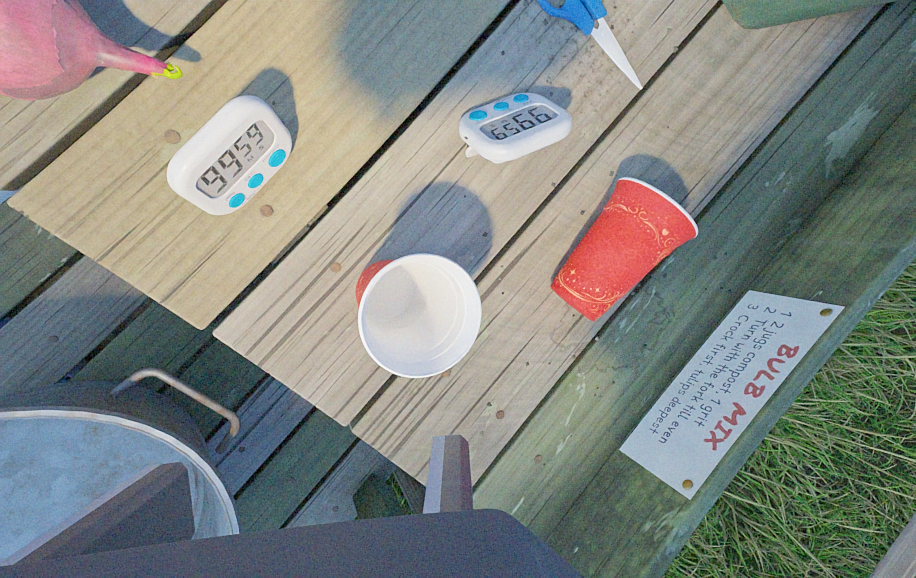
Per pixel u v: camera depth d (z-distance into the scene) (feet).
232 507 1.718
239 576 0.220
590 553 1.587
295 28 1.254
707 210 1.764
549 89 1.494
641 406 1.788
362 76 1.318
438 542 0.228
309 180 1.310
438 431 1.540
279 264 1.320
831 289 1.639
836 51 1.822
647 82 1.652
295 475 2.555
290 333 1.349
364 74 1.319
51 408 1.519
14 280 2.083
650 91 1.611
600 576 1.522
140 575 0.229
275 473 2.521
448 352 1.158
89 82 1.144
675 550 1.470
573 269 1.475
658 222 1.412
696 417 1.633
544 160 1.523
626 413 1.771
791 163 1.838
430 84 1.378
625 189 1.465
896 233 1.631
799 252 1.812
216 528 2.059
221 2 1.255
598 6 1.477
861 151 1.931
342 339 1.397
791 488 6.063
